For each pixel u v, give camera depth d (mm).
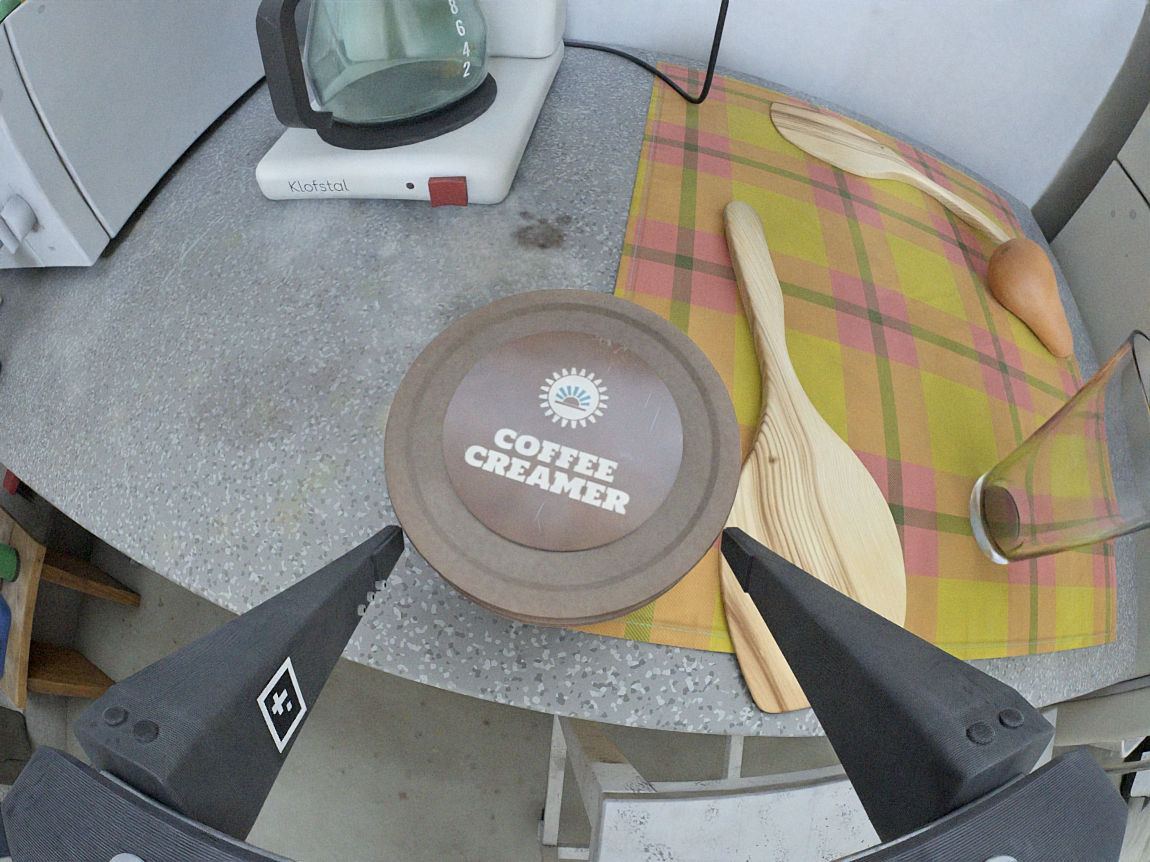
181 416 225
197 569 193
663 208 305
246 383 236
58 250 233
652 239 291
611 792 203
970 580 211
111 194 248
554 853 641
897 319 283
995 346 286
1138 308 251
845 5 326
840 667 71
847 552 211
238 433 224
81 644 849
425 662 188
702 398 139
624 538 122
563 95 366
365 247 279
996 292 294
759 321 254
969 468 240
